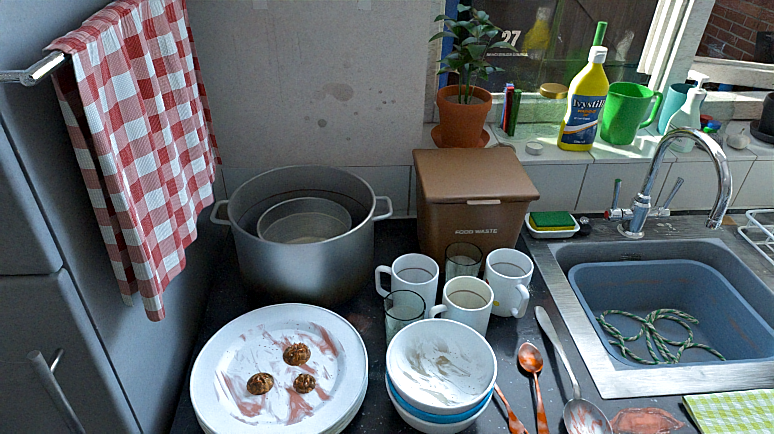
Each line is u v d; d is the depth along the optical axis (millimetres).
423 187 910
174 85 676
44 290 503
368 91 989
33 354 505
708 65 1355
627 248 1122
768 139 1197
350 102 999
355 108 1007
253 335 818
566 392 794
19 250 473
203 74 941
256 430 677
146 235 598
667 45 1202
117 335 614
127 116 540
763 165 1179
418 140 1061
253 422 689
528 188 917
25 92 450
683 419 762
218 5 875
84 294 540
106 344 586
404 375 744
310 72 957
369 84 981
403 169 1096
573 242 1107
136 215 556
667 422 757
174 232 644
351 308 928
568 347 869
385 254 1058
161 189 604
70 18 528
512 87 1134
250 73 948
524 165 1109
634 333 1111
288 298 889
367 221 883
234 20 891
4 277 497
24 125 447
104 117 486
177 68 670
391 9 905
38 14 472
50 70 406
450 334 773
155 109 606
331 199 1069
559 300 958
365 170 1089
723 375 827
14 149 436
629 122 1131
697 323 1109
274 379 755
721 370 835
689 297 1151
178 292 838
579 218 1188
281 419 701
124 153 544
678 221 1185
